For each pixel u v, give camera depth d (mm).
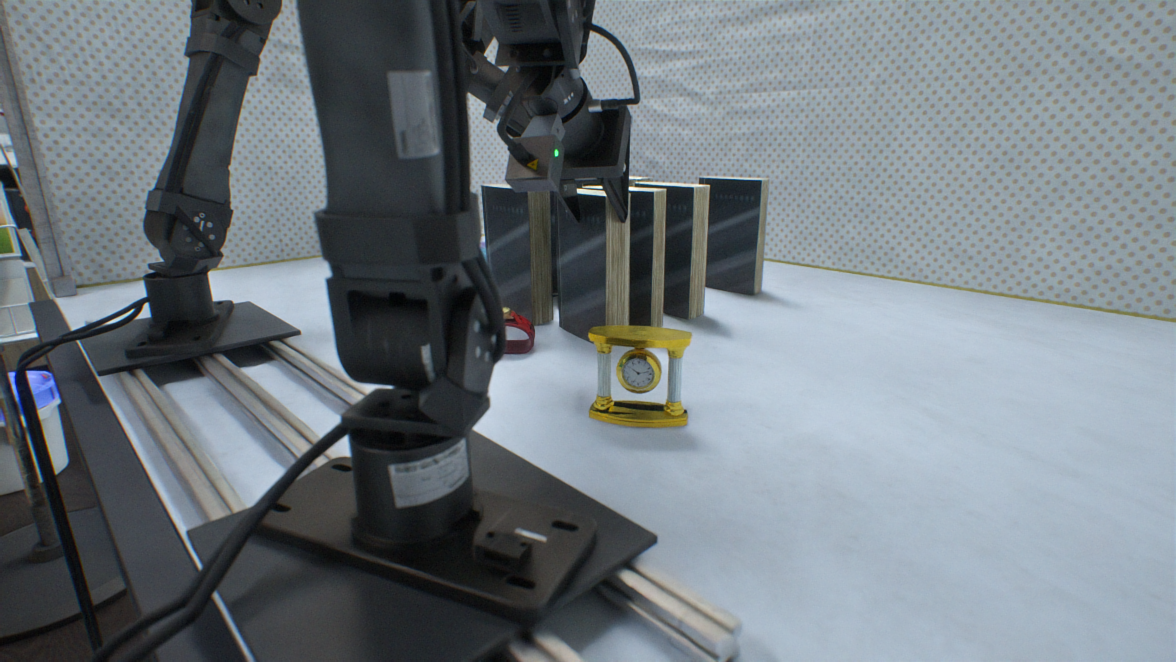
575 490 384
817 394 593
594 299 720
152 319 685
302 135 1216
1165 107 783
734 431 519
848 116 1066
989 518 399
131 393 550
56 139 970
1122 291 850
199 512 396
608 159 607
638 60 1365
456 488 318
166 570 359
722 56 1215
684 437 509
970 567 354
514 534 326
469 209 280
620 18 1377
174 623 262
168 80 1052
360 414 313
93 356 625
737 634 287
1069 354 699
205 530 346
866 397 585
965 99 937
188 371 657
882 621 315
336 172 276
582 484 440
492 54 1469
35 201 946
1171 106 779
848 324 813
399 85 257
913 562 358
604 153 611
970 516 402
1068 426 525
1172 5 761
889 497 423
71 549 682
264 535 339
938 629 310
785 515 403
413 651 264
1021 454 480
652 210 731
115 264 1054
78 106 980
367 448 299
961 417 543
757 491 431
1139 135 806
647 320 773
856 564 357
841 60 1055
